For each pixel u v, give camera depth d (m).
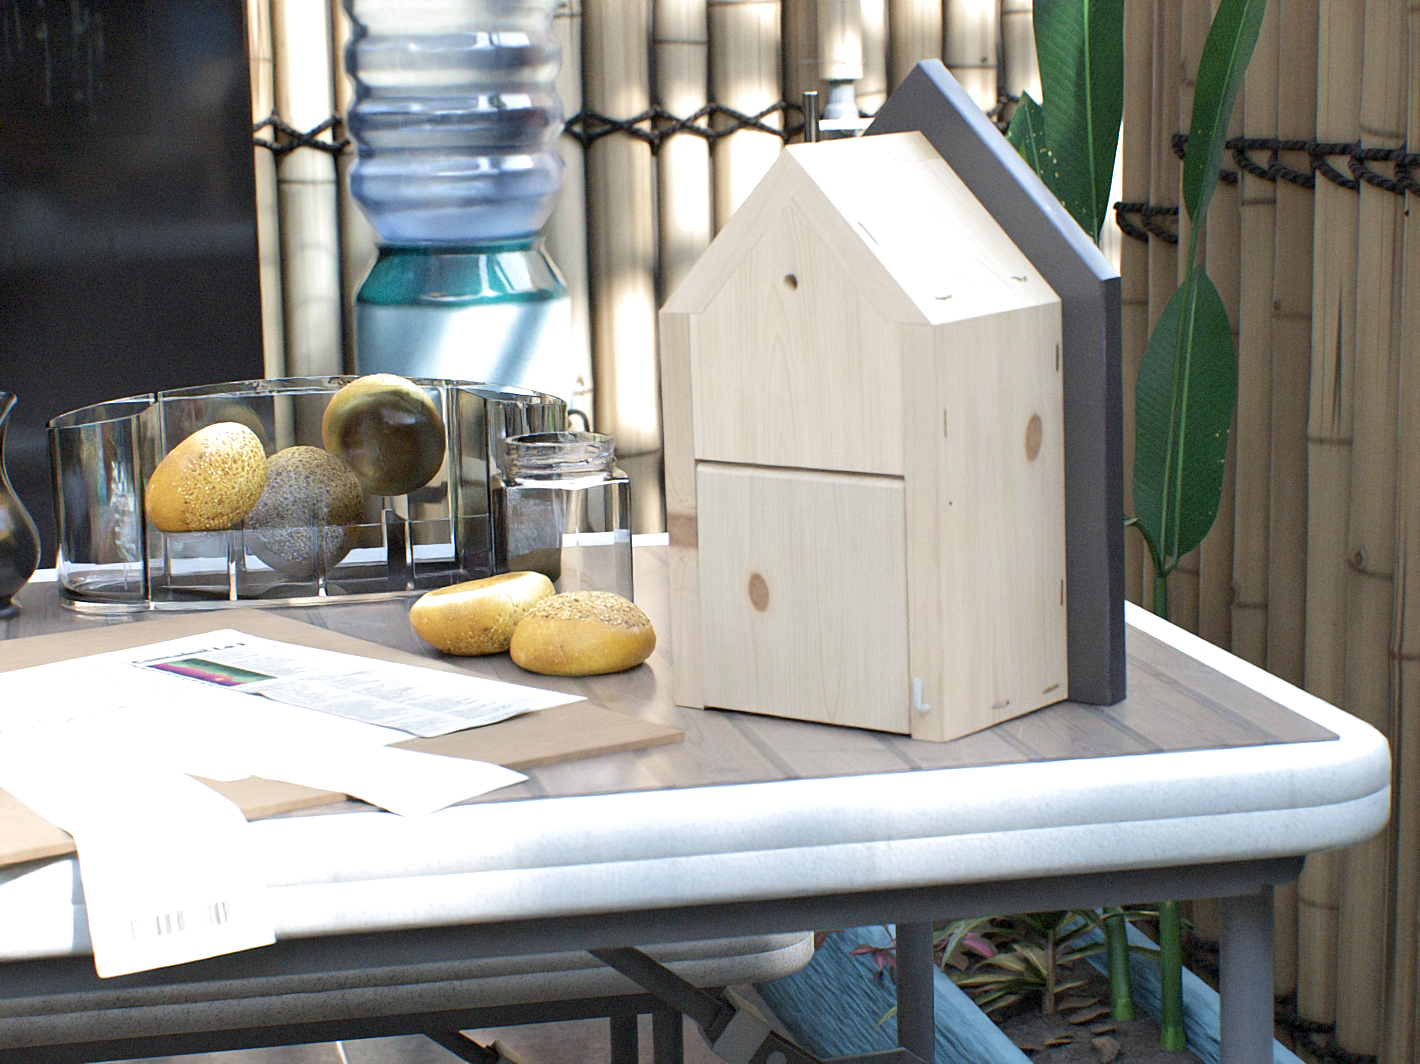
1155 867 1.455
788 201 1.478
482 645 1.685
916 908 1.434
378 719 1.530
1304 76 3.019
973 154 1.538
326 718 1.538
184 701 1.586
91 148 3.678
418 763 1.440
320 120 4.362
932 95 1.547
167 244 3.711
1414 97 2.763
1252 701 1.542
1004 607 1.502
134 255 3.705
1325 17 2.937
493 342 3.919
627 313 4.481
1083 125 3.001
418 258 3.931
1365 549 2.927
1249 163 3.130
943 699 1.468
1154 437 2.860
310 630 1.764
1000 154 1.532
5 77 3.648
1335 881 3.074
